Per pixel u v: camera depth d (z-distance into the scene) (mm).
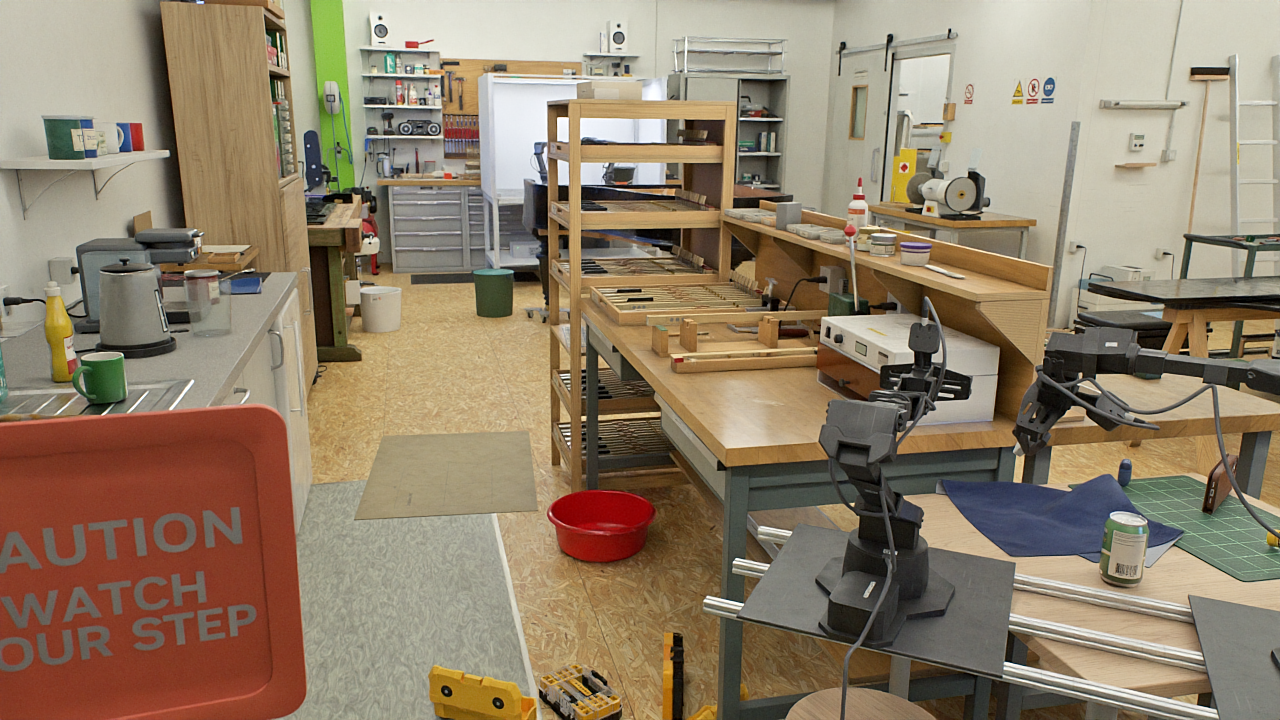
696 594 3120
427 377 5671
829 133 10743
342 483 4027
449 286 8717
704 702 2547
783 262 3376
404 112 9741
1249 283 4367
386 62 9376
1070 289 7177
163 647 715
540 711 2500
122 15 3858
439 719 2466
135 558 693
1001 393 2162
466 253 9519
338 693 2574
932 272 2237
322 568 3275
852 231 2403
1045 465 2176
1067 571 1685
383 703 2531
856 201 2635
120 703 715
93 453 667
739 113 10080
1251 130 7193
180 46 4149
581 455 3703
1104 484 1901
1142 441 4691
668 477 3812
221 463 696
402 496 3889
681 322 2711
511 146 9229
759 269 3611
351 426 4764
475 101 9854
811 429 2050
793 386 2380
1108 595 1561
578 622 2939
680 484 3831
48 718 701
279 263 4455
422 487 3985
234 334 2687
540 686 2554
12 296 2653
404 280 9002
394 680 2633
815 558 1658
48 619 685
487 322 7211
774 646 2821
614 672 2678
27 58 2860
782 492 2019
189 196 4299
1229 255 7425
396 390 5396
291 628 739
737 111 10088
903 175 10698
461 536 3530
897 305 2499
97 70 3499
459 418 4908
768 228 3114
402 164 9860
